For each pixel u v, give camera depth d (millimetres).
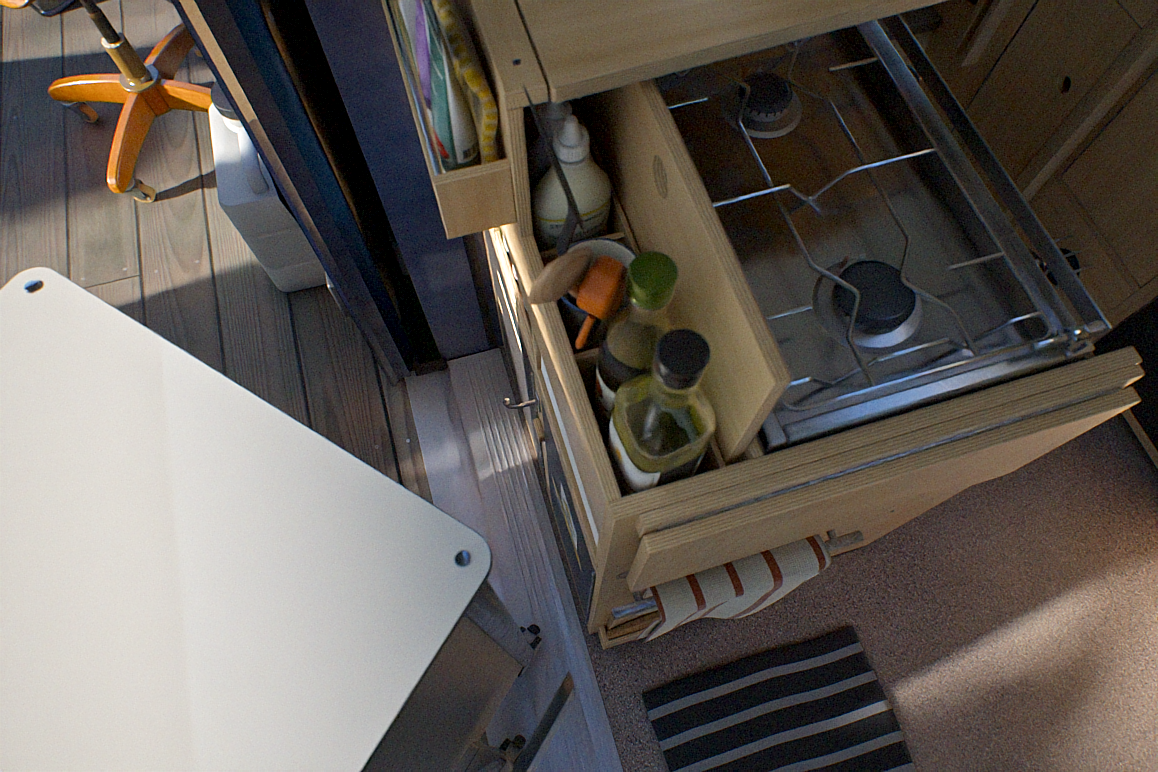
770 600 844
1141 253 1341
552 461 1020
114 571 485
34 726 447
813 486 559
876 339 599
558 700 483
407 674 461
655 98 524
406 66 604
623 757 1227
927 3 539
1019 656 1299
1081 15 1289
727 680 1269
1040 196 1528
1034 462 1448
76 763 439
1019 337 607
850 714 1252
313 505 505
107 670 460
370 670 462
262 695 455
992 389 576
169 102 1678
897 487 617
